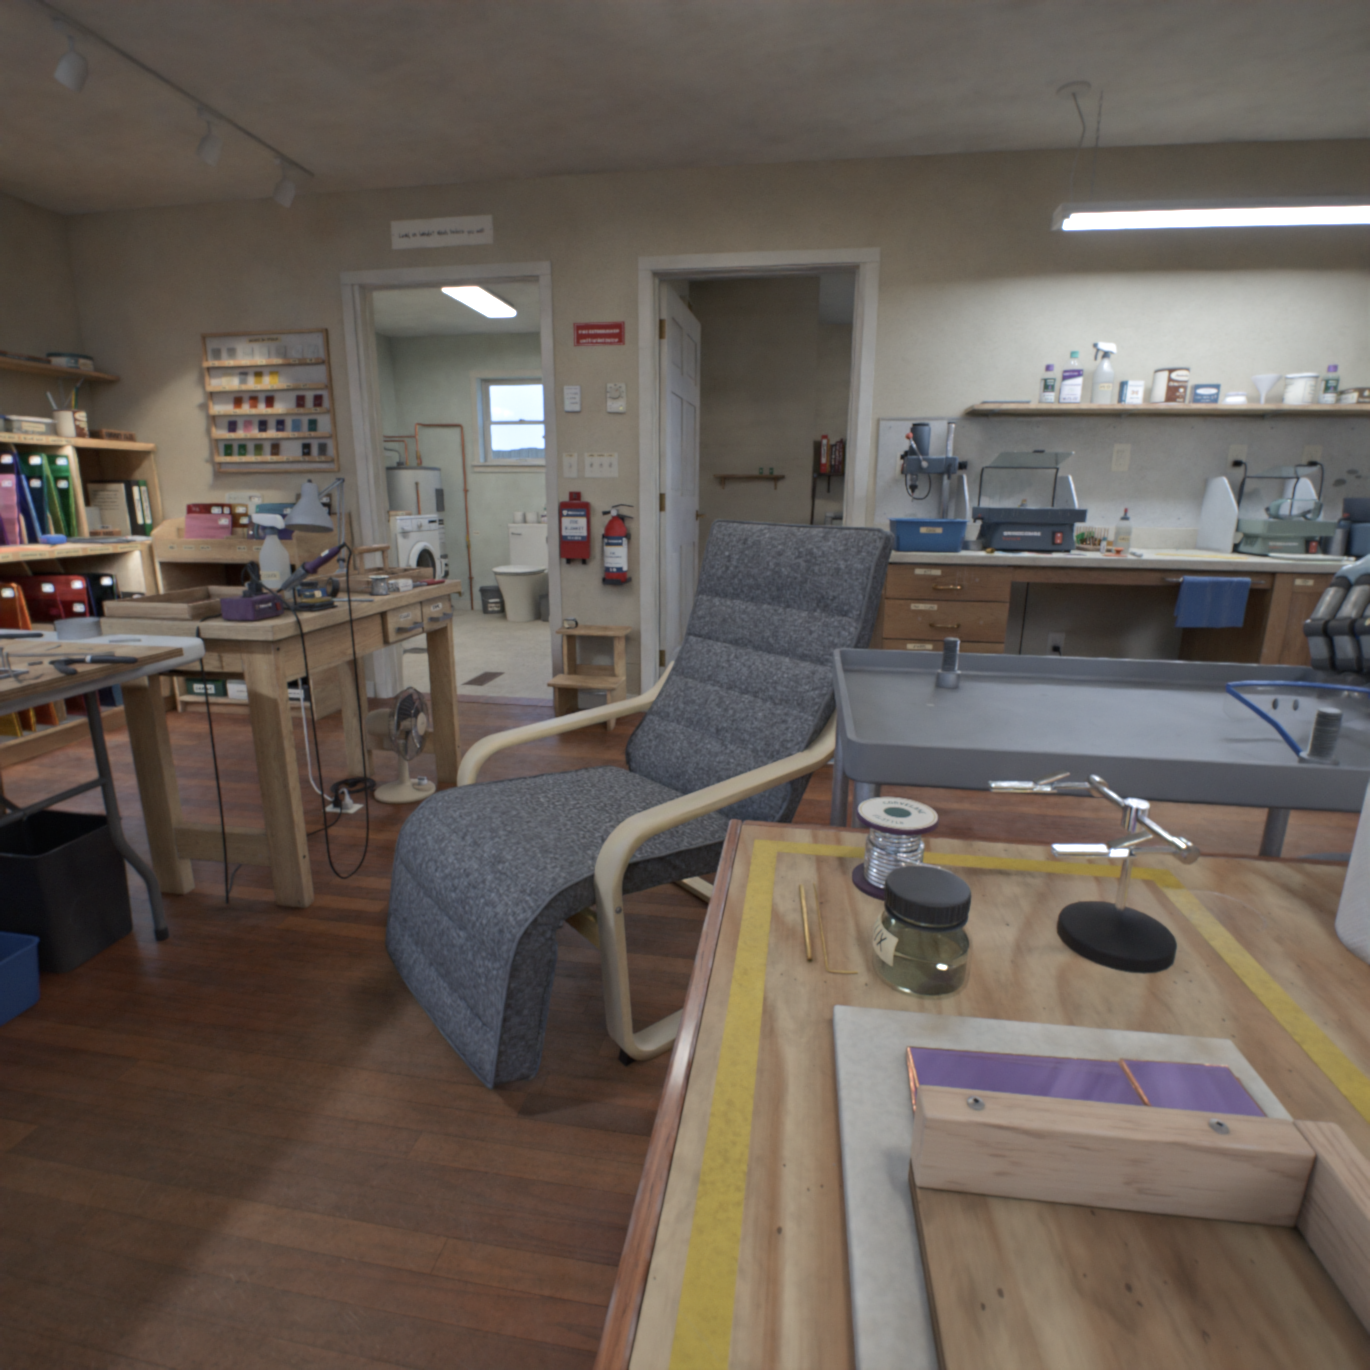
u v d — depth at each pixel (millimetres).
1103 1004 417
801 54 2341
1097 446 3170
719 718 1828
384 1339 944
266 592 1867
